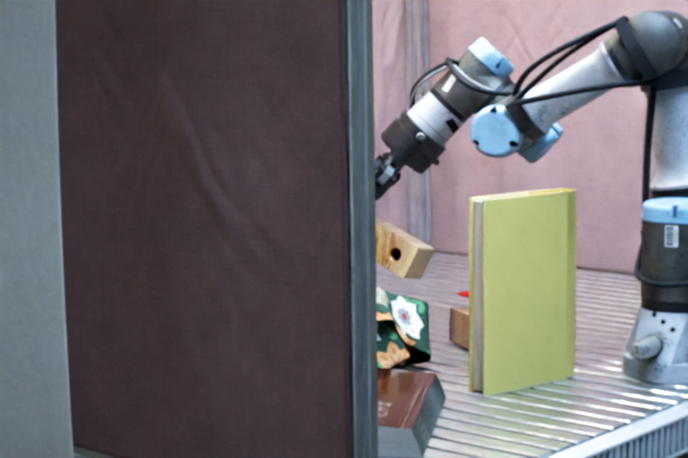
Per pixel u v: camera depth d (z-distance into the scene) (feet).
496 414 5.521
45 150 2.151
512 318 5.809
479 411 5.568
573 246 5.980
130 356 4.918
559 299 5.953
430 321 7.202
